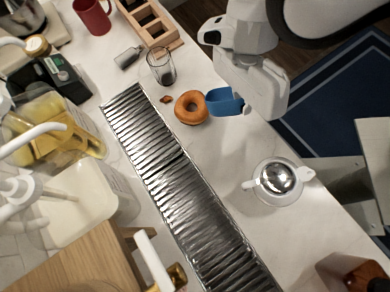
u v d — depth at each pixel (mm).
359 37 1720
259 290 487
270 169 455
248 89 417
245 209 545
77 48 783
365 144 756
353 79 1608
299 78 1659
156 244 540
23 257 493
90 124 593
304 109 1573
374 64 1630
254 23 330
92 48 775
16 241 503
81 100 684
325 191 539
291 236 514
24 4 668
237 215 542
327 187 1281
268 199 457
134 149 631
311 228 515
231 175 576
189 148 613
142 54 742
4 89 756
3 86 761
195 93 626
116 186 481
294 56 1730
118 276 302
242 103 483
